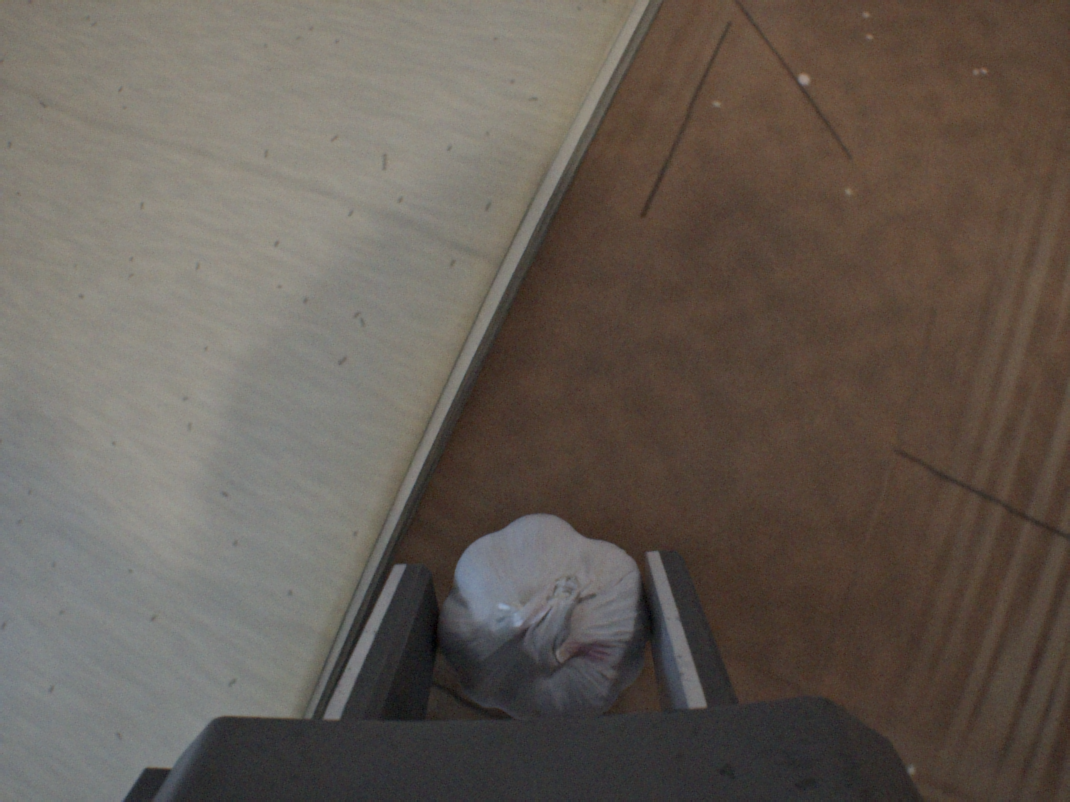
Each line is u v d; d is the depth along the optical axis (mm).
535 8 171
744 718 75
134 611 145
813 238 176
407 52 171
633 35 172
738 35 191
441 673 159
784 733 72
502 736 76
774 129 183
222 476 150
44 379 158
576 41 168
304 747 75
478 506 167
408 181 162
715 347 171
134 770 137
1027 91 182
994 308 169
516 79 166
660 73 189
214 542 147
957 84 183
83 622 145
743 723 74
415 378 151
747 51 189
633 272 177
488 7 172
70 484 152
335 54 172
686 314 174
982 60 185
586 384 171
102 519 150
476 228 158
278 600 143
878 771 69
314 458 149
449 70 168
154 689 140
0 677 143
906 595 155
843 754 68
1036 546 155
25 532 150
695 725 75
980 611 153
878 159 180
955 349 167
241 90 172
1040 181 175
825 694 152
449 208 159
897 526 159
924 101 183
